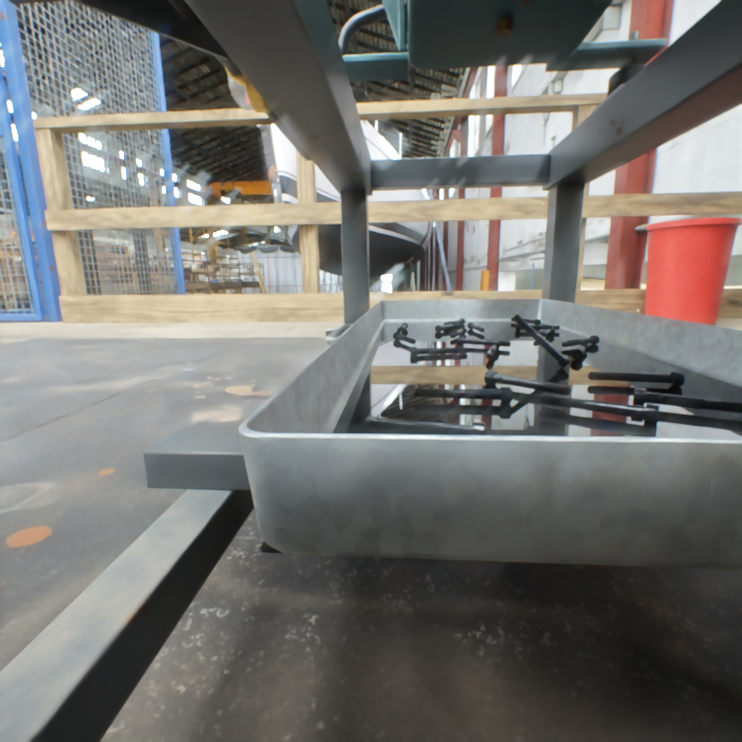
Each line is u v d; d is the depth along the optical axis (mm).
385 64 688
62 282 2352
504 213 2090
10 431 659
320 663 254
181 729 218
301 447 140
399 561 344
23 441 617
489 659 255
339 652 261
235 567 340
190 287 14011
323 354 291
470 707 227
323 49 409
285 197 7114
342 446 139
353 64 687
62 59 2544
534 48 583
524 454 135
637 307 2137
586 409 299
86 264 2833
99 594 174
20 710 127
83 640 152
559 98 1986
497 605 296
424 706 227
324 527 148
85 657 145
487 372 385
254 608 297
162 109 3555
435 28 533
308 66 399
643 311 2139
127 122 2146
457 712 224
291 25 334
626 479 135
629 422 283
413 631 276
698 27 467
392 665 252
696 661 251
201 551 217
